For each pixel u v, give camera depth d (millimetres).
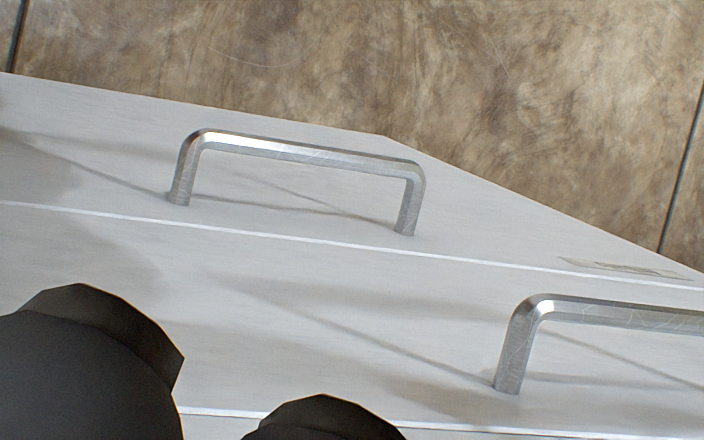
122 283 704
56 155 939
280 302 739
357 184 1092
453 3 1497
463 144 1539
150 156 1007
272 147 908
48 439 71
